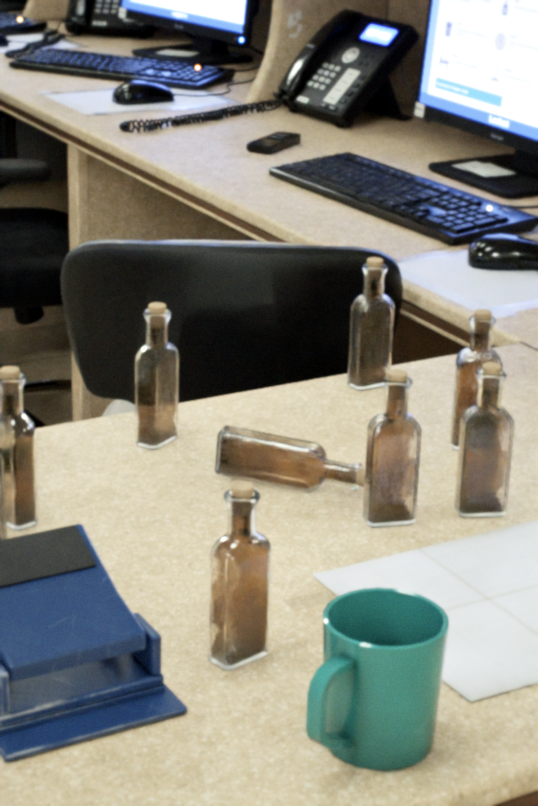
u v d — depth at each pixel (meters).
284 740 1.057
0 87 3.132
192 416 1.578
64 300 1.965
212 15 3.353
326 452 1.503
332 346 1.956
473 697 1.108
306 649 1.167
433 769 1.030
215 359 1.926
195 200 2.462
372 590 1.058
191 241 1.917
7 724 1.044
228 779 1.015
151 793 0.999
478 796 1.019
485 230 2.182
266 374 1.937
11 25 3.730
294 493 1.417
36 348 4.060
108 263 1.911
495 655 1.163
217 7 3.338
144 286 1.914
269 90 3.015
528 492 1.431
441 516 1.380
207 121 2.879
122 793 0.998
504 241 2.060
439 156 2.665
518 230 2.214
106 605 1.098
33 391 3.376
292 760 1.036
